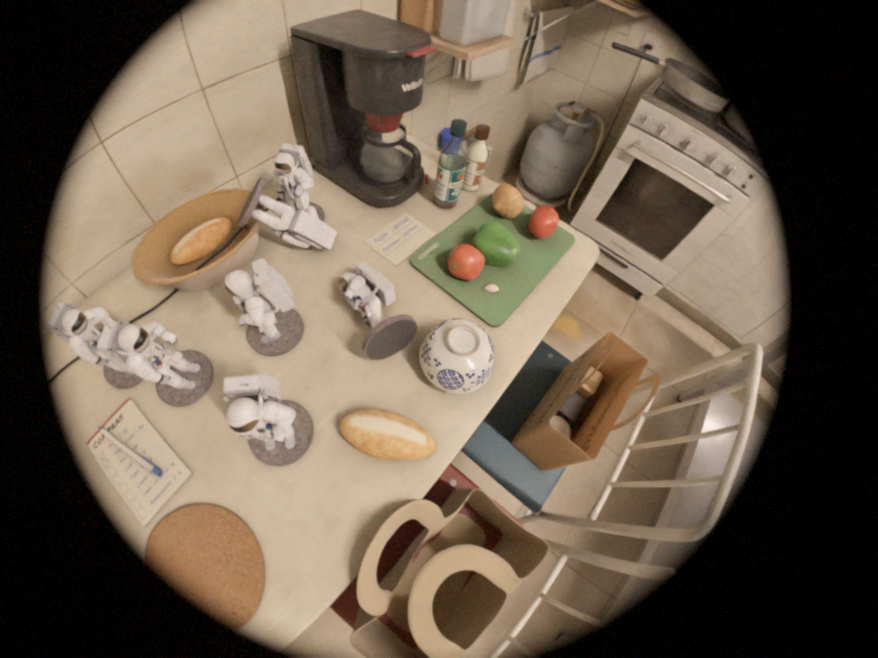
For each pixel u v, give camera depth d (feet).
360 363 1.730
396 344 1.693
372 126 2.050
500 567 1.417
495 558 1.434
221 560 1.185
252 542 1.239
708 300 4.461
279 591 1.168
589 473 3.746
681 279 4.596
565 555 1.698
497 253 1.979
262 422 1.187
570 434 2.263
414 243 2.204
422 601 1.275
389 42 1.573
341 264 2.074
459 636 1.545
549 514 2.202
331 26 1.694
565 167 5.208
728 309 4.295
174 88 1.597
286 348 1.716
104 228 1.730
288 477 1.415
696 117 3.112
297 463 1.450
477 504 2.095
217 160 2.087
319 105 1.986
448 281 2.019
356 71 1.657
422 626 1.206
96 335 1.309
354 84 1.728
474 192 2.533
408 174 2.394
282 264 2.046
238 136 2.099
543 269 2.120
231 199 2.034
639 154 3.694
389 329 1.554
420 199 2.449
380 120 1.969
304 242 1.985
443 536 2.118
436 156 2.757
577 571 3.166
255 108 2.066
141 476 1.324
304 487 1.398
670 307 5.170
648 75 4.446
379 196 2.268
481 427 2.539
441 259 2.110
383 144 2.088
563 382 2.407
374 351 1.622
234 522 1.273
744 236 3.584
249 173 2.347
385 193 2.285
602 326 4.883
